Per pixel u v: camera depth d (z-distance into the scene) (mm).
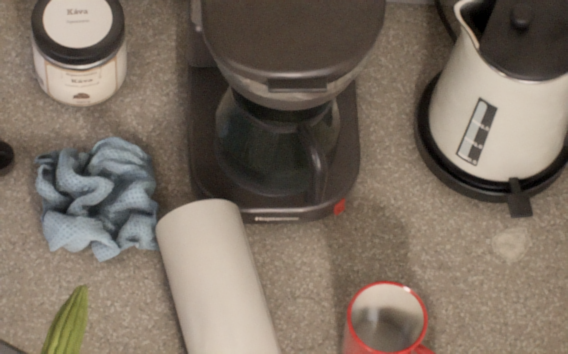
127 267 1828
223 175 1841
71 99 1902
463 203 1887
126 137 1905
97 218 1825
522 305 1831
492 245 1864
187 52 1888
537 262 1857
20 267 1822
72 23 1848
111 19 1853
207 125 1870
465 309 1825
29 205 1858
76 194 1837
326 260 1845
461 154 1850
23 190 1866
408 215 1876
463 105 1799
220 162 1845
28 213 1853
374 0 1620
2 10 1977
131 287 1817
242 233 1777
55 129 1905
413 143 1921
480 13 1796
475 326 1816
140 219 1823
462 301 1830
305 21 1604
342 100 1894
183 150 1901
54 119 1911
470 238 1867
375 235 1862
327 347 1796
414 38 1989
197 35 1840
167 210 1864
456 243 1863
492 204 1888
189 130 1869
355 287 1831
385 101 1945
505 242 1867
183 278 1742
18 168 1879
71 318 1567
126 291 1815
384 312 1787
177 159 1895
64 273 1821
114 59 1863
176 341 1790
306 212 1830
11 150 1867
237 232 1769
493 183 1872
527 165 1846
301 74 1578
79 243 1792
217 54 1587
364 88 1952
